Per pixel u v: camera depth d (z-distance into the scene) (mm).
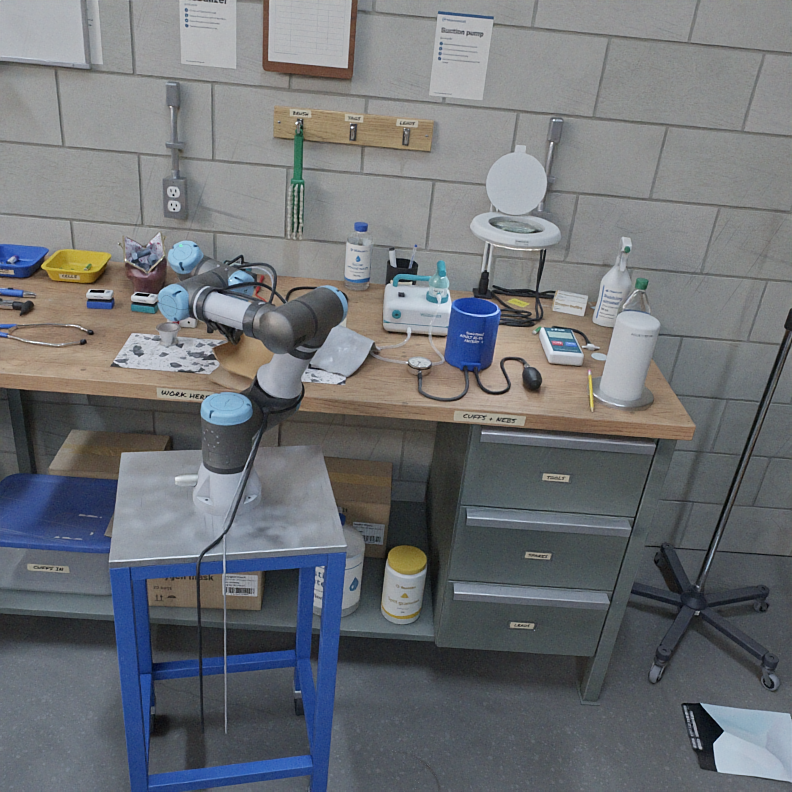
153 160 2219
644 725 2182
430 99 2143
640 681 2316
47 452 2675
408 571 2116
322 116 2148
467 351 1894
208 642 2299
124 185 2252
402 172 2235
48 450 2671
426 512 2636
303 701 1914
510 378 1901
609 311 2202
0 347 1810
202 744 2010
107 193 2262
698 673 2362
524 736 2116
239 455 1479
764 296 2411
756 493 2760
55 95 2138
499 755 2059
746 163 2223
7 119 2167
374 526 2380
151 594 2162
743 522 2814
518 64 2102
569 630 2103
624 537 1957
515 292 2371
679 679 2336
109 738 2002
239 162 2226
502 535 1954
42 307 2012
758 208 2288
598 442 1787
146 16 2047
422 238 2325
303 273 2376
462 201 2274
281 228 2311
